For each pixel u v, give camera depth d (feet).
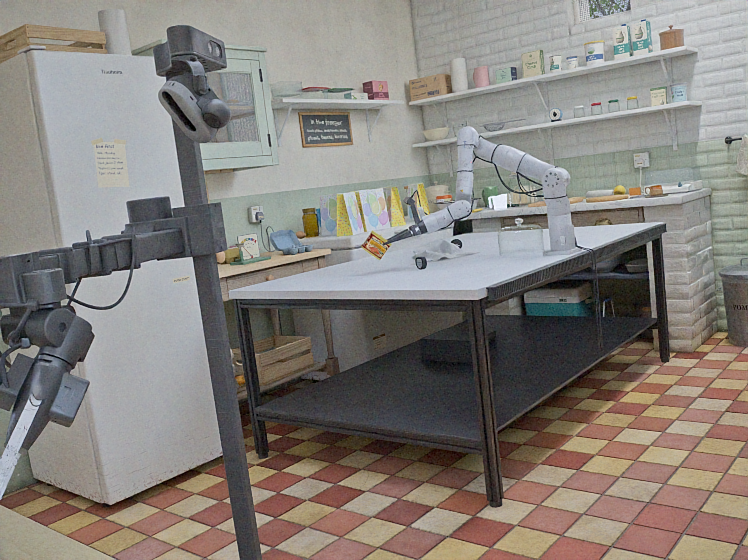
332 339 12.874
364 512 8.175
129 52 9.873
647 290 14.902
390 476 9.126
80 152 8.615
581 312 14.593
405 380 10.599
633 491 7.856
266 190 13.797
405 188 16.305
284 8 14.199
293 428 11.449
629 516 7.322
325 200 13.827
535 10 15.376
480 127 16.716
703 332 13.381
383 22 16.557
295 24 14.424
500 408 8.825
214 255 4.697
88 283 8.678
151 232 4.317
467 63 16.638
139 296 9.207
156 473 9.358
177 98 3.963
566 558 6.686
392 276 9.403
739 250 13.639
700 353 12.807
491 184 16.796
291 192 14.292
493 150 9.926
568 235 9.489
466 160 9.958
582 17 15.519
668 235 12.779
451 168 17.383
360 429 8.950
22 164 8.761
